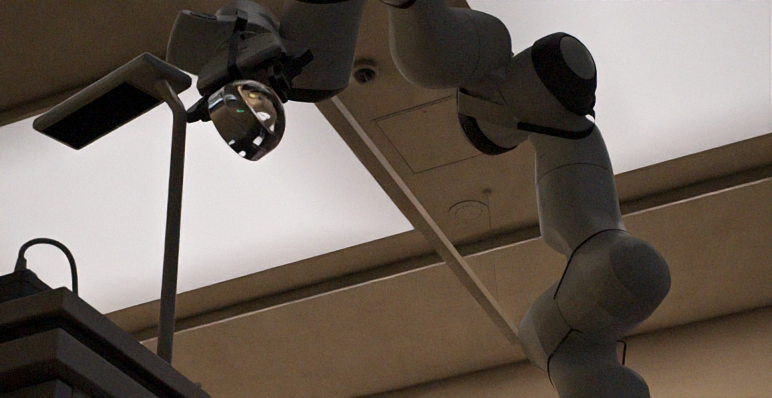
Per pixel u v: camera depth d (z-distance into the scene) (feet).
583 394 5.322
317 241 22.539
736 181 21.538
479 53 5.795
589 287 5.451
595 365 5.388
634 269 5.357
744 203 22.362
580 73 5.881
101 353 3.232
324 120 19.748
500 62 5.963
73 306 3.138
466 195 21.867
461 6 18.059
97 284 23.447
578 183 5.855
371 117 20.027
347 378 27.289
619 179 21.641
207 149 20.248
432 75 5.698
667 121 20.085
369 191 21.345
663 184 21.807
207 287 23.653
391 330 25.647
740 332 25.299
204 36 4.865
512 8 17.861
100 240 22.266
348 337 25.821
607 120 20.006
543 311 5.707
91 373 3.136
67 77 19.020
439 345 26.230
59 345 3.046
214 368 26.693
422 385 27.604
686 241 23.302
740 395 24.679
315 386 27.540
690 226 22.900
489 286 24.374
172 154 4.222
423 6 5.497
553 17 18.044
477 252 22.933
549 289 5.755
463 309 25.057
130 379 3.286
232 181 20.976
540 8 17.884
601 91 19.419
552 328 5.639
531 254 23.489
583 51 5.934
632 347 26.056
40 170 20.555
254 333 25.545
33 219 21.671
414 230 22.336
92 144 20.047
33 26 18.116
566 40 5.927
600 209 5.770
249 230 22.177
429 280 24.119
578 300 5.509
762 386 24.597
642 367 25.755
